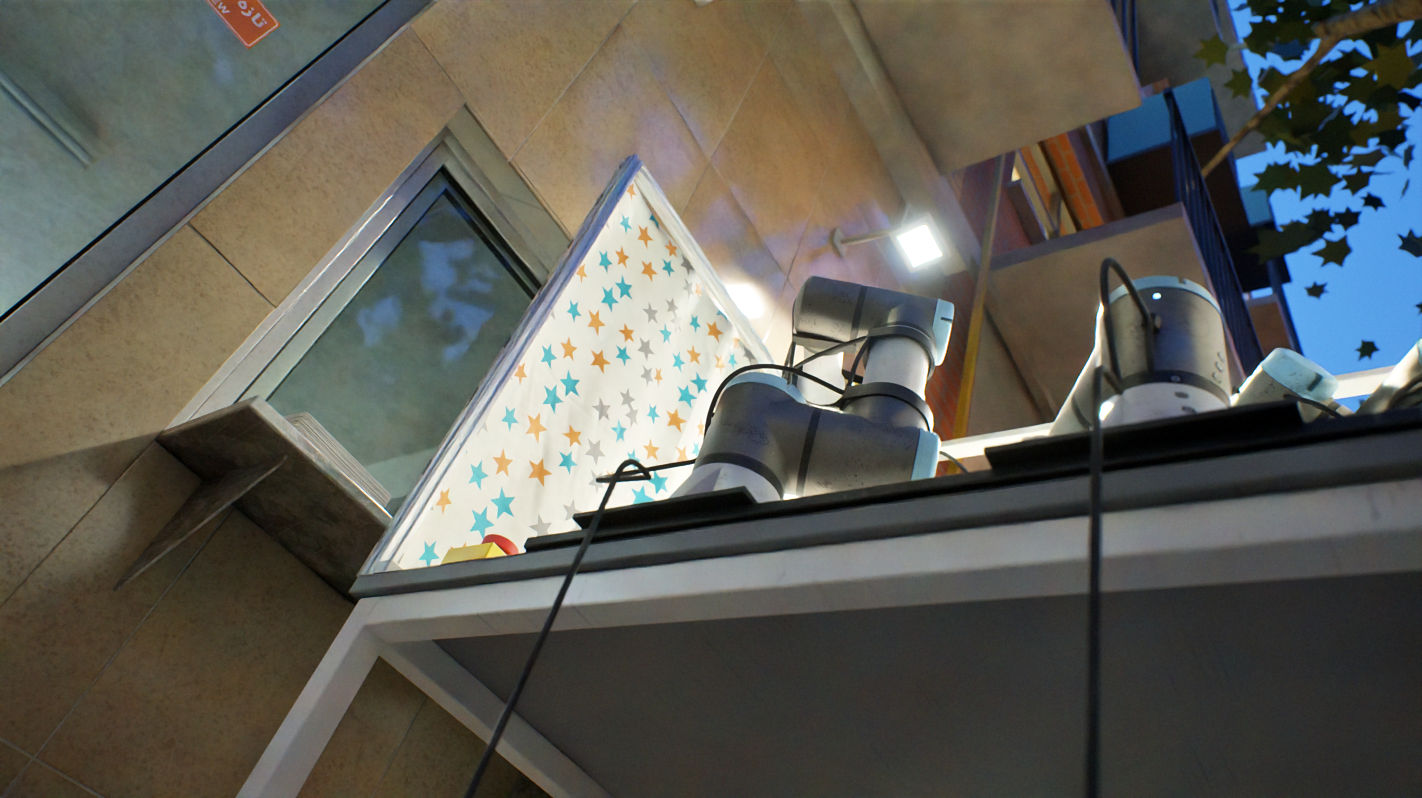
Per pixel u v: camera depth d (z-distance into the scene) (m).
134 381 1.180
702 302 1.644
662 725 0.958
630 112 2.181
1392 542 0.469
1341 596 0.552
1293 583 0.556
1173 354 0.671
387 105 1.603
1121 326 0.717
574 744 1.063
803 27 3.080
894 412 0.906
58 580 1.069
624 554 0.759
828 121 3.080
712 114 2.484
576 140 1.997
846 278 2.934
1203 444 0.560
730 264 2.394
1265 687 0.632
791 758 0.923
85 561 1.094
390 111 1.605
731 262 2.400
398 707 1.378
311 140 1.465
